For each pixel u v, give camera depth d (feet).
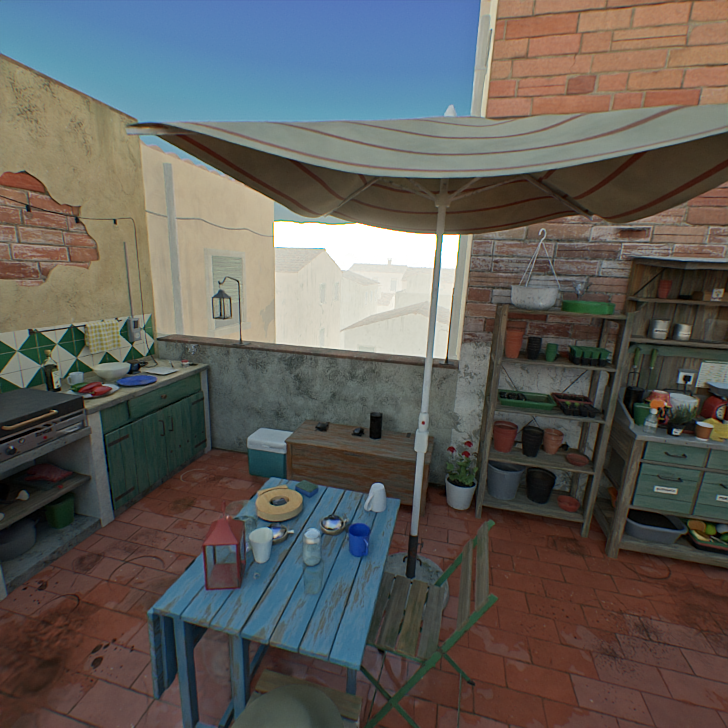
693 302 7.785
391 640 4.525
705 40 7.390
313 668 5.690
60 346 8.996
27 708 5.038
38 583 6.963
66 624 6.211
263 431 11.082
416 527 6.850
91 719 4.946
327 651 3.489
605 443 8.245
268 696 3.867
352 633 3.672
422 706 5.254
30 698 5.152
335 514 5.433
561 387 9.427
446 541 8.504
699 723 5.190
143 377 9.847
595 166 4.343
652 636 6.433
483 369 9.778
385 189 7.143
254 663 5.190
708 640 6.405
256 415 11.731
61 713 5.001
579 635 6.397
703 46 7.418
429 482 10.850
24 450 6.683
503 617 6.672
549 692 5.498
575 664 5.914
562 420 9.602
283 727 3.304
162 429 9.890
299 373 11.048
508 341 8.434
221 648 5.928
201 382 11.394
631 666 5.919
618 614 6.830
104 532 8.331
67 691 5.253
